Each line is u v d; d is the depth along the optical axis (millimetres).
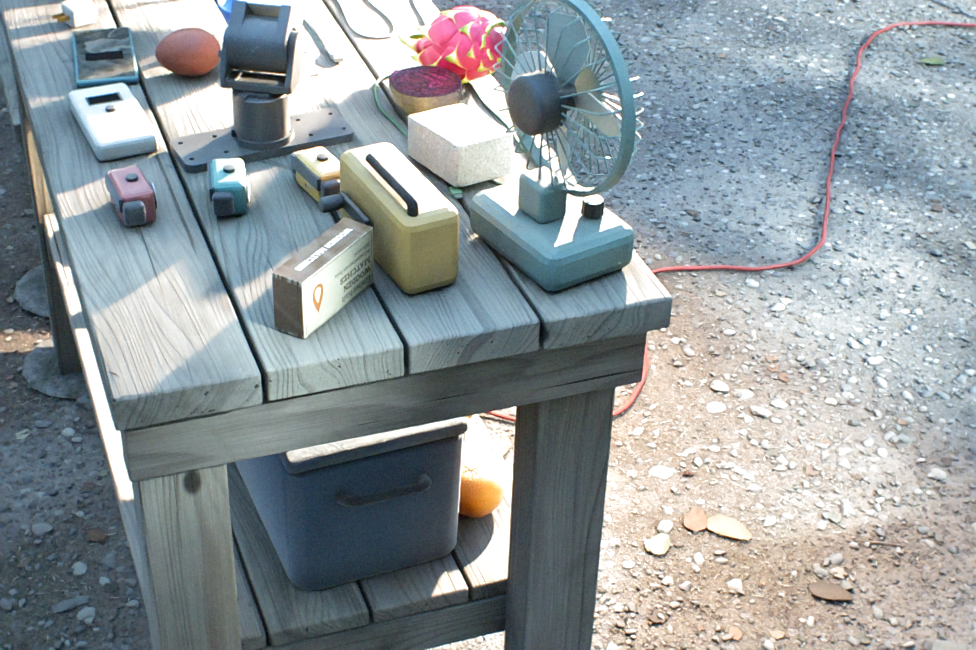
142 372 1477
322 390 1519
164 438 1521
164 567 1655
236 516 2022
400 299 1586
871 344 2952
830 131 3641
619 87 1483
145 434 1511
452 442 1864
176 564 1659
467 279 1618
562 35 1539
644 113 3694
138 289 1589
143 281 1601
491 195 1657
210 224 1694
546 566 1846
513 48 1631
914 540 2513
